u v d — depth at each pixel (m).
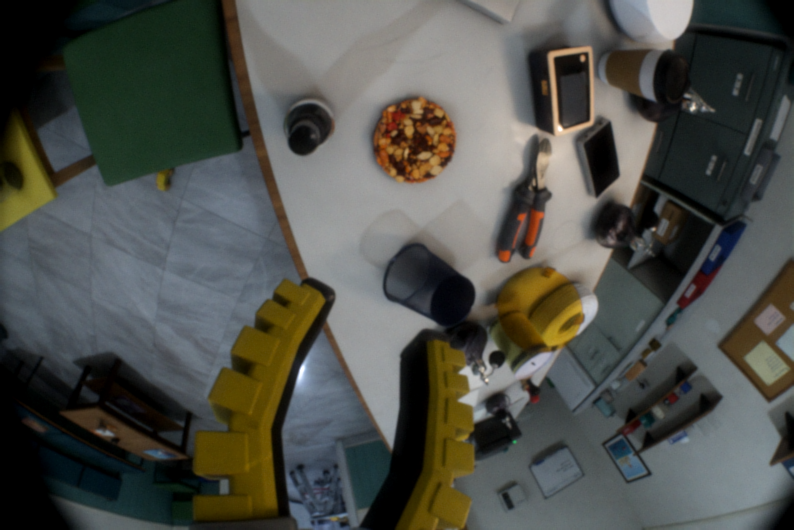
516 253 0.428
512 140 0.302
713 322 1.272
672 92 0.198
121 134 0.399
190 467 2.412
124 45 0.294
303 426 2.490
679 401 1.547
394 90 0.232
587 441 2.727
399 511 0.052
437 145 0.273
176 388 1.600
